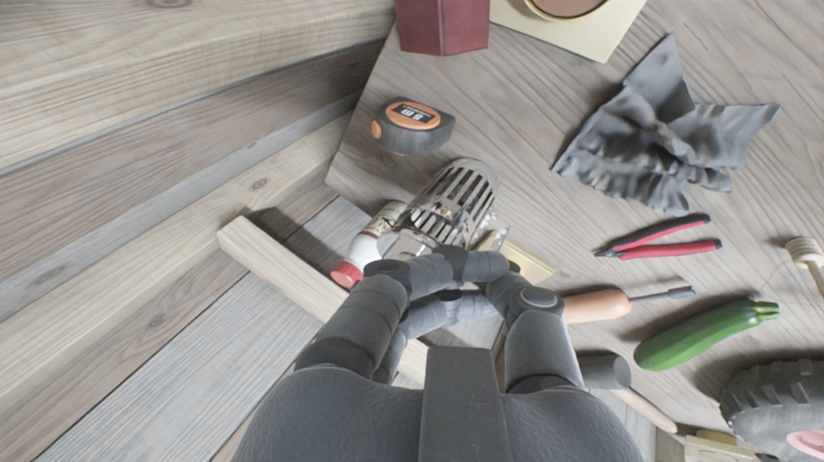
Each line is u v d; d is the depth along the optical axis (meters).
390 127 0.271
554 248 0.374
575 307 0.387
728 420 0.361
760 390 0.315
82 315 0.299
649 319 0.385
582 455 0.060
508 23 0.210
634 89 0.213
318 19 0.239
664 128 0.188
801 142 0.187
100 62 0.135
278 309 0.443
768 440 0.336
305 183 0.564
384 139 0.285
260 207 0.464
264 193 0.470
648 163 0.219
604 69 0.215
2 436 0.255
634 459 0.063
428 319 0.163
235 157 0.421
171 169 0.327
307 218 0.534
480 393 0.052
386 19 0.324
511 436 0.058
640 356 0.386
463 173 0.308
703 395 0.452
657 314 0.372
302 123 0.514
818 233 0.220
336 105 0.569
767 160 0.204
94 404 0.299
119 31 0.148
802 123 0.180
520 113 0.272
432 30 0.197
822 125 0.175
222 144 0.373
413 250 0.254
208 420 0.342
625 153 0.232
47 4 0.134
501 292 0.164
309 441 0.060
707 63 0.183
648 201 0.239
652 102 0.214
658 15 0.178
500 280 0.171
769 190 0.217
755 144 0.202
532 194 0.332
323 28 0.253
